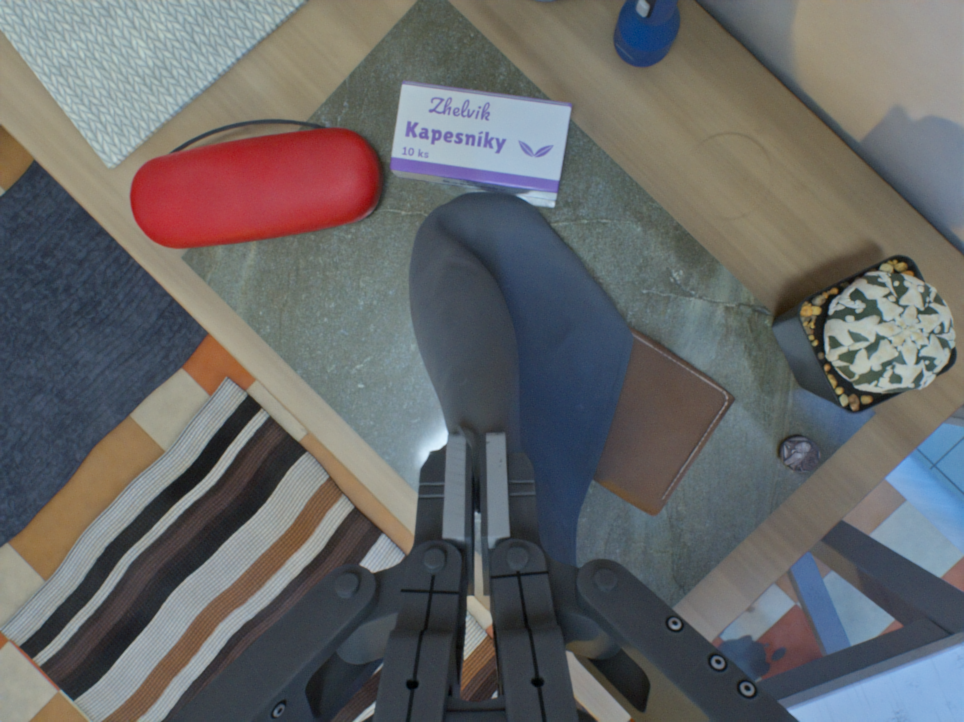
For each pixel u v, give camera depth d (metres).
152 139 0.480
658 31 0.414
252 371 0.480
